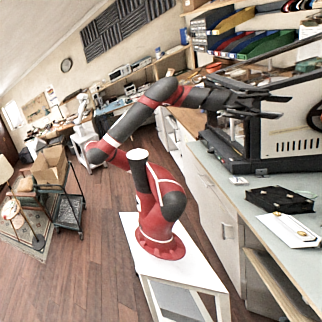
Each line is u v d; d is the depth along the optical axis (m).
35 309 1.430
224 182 0.703
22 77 3.749
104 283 1.278
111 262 1.364
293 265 0.449
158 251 0.744
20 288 1.673
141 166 0.640
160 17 1.974
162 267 0.706
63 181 1.609
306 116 0.516
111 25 2.278
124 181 1.962
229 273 0.885
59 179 1.537
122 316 1.077
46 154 2.017
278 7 0.891
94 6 2.282
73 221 1.771
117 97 2.692
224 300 0.575
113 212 1.722
